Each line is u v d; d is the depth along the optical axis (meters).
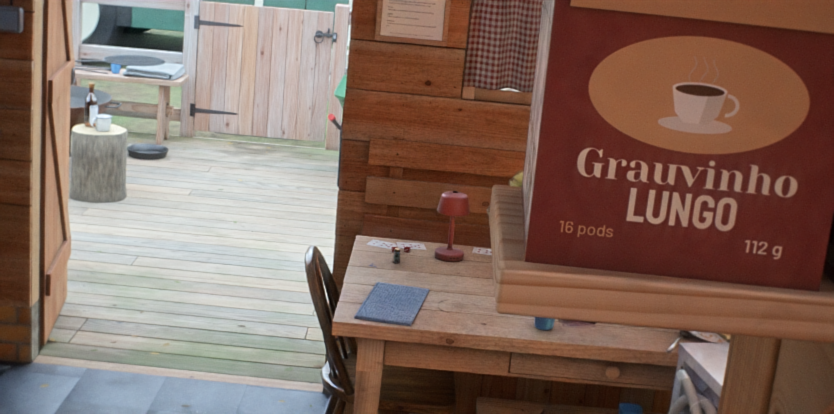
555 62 0.490
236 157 8.103
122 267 5.848
